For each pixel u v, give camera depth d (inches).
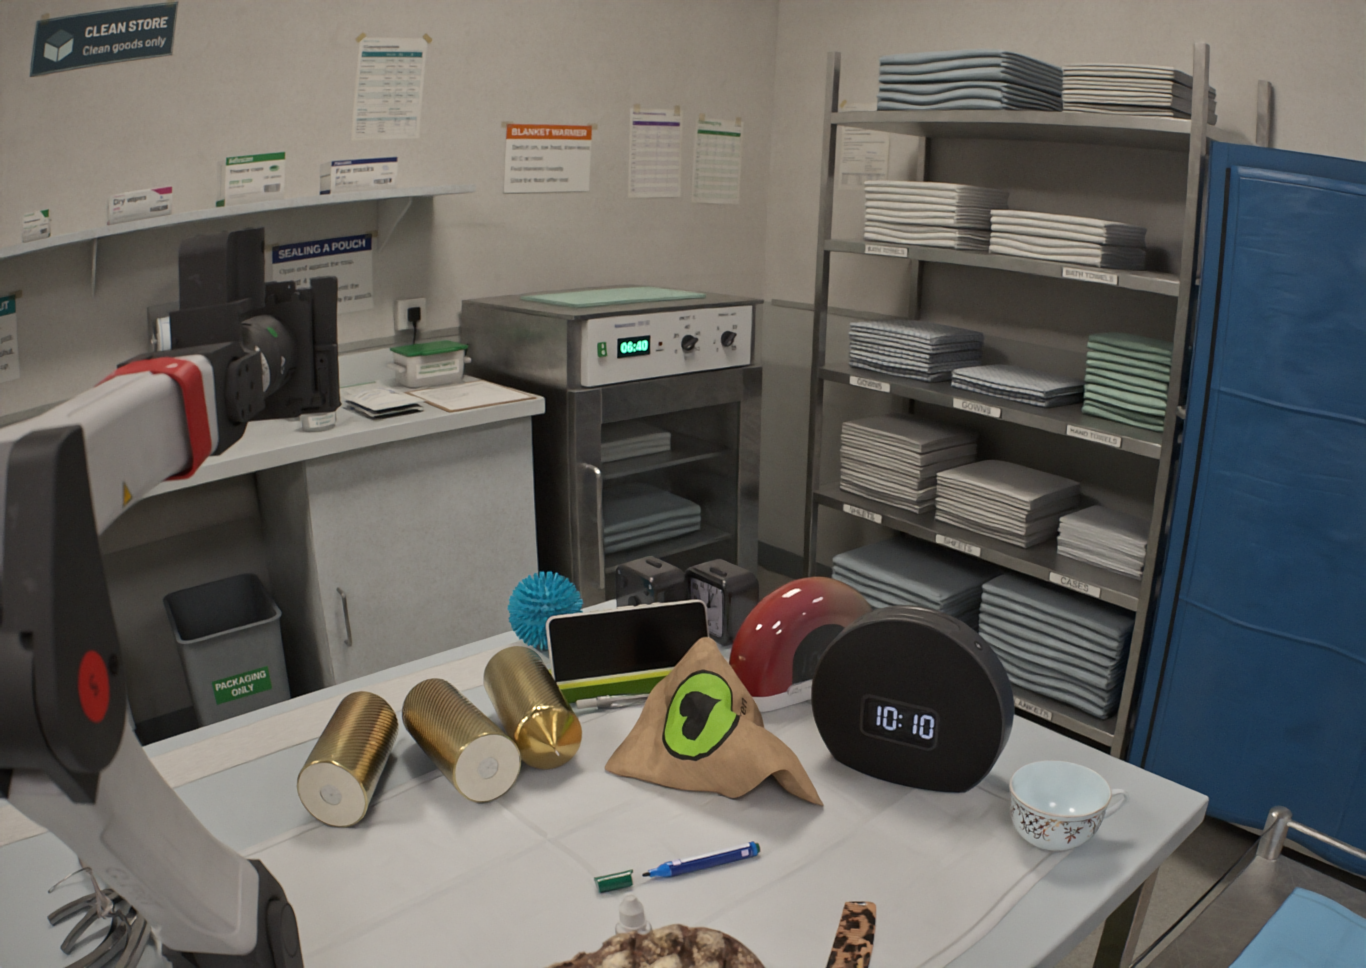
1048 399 93.15
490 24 92.30
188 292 18.26
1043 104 89.70
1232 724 74.77
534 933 25.97
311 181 83.99
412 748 34.49
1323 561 67.81
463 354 93.80
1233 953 26.36
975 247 97.71
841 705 34.44
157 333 72.97
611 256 115.51
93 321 70.17
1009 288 108.61
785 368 136.18
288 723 34.89
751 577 44.50
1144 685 81.50
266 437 72.30
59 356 68.19
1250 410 68.45
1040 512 98.59
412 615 85.00
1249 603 71.67
